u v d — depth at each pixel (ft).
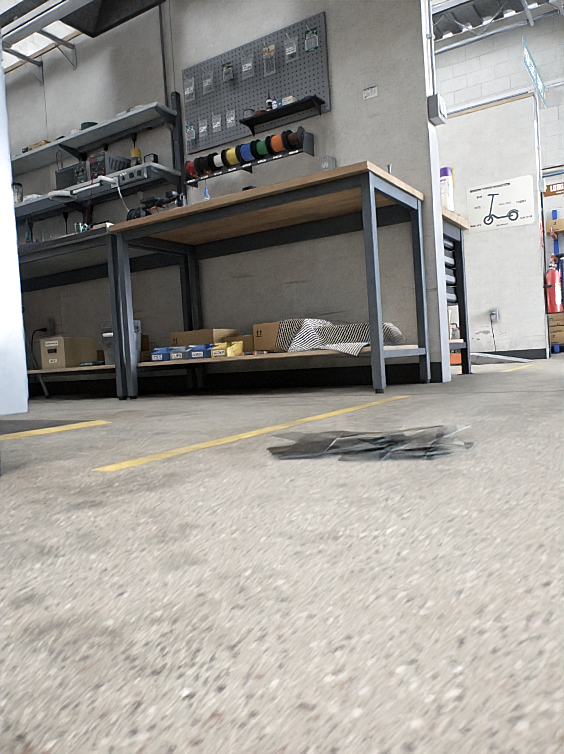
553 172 27.527
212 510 2.170
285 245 10.668
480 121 18.848
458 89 29.589
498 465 2.648
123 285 10.047
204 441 4.097
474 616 1.185
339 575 1.451
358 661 1.040
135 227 9.816
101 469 3.201
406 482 2.425
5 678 1.060
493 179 18.739
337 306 10.186
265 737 0.848
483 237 19.002
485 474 2.481
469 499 2.092
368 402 6.444
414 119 9.289
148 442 4.237
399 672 0.996
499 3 27.318
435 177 9.344
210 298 11.648
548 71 27.397
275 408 6.438
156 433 4.772
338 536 1.763
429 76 9.331
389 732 0.841
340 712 0.896
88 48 13.063
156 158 11.415
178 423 5.472
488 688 0.933
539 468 2.530
